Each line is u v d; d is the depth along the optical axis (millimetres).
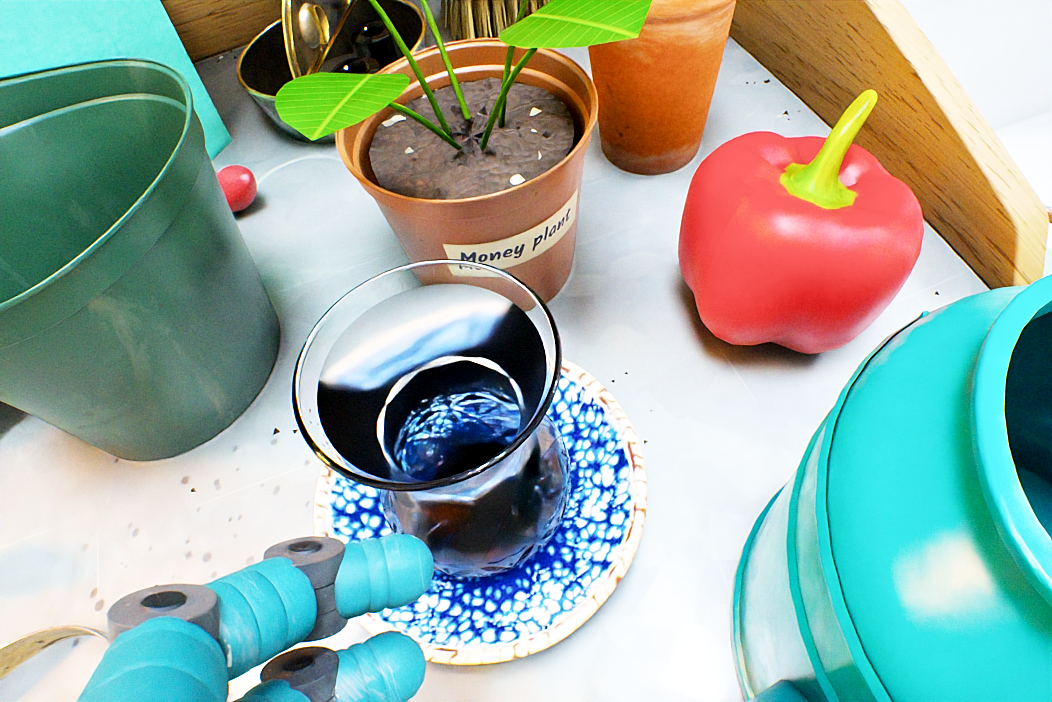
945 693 92
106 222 268
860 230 194
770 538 165
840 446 123
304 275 301
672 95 275
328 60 408
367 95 174
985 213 247
